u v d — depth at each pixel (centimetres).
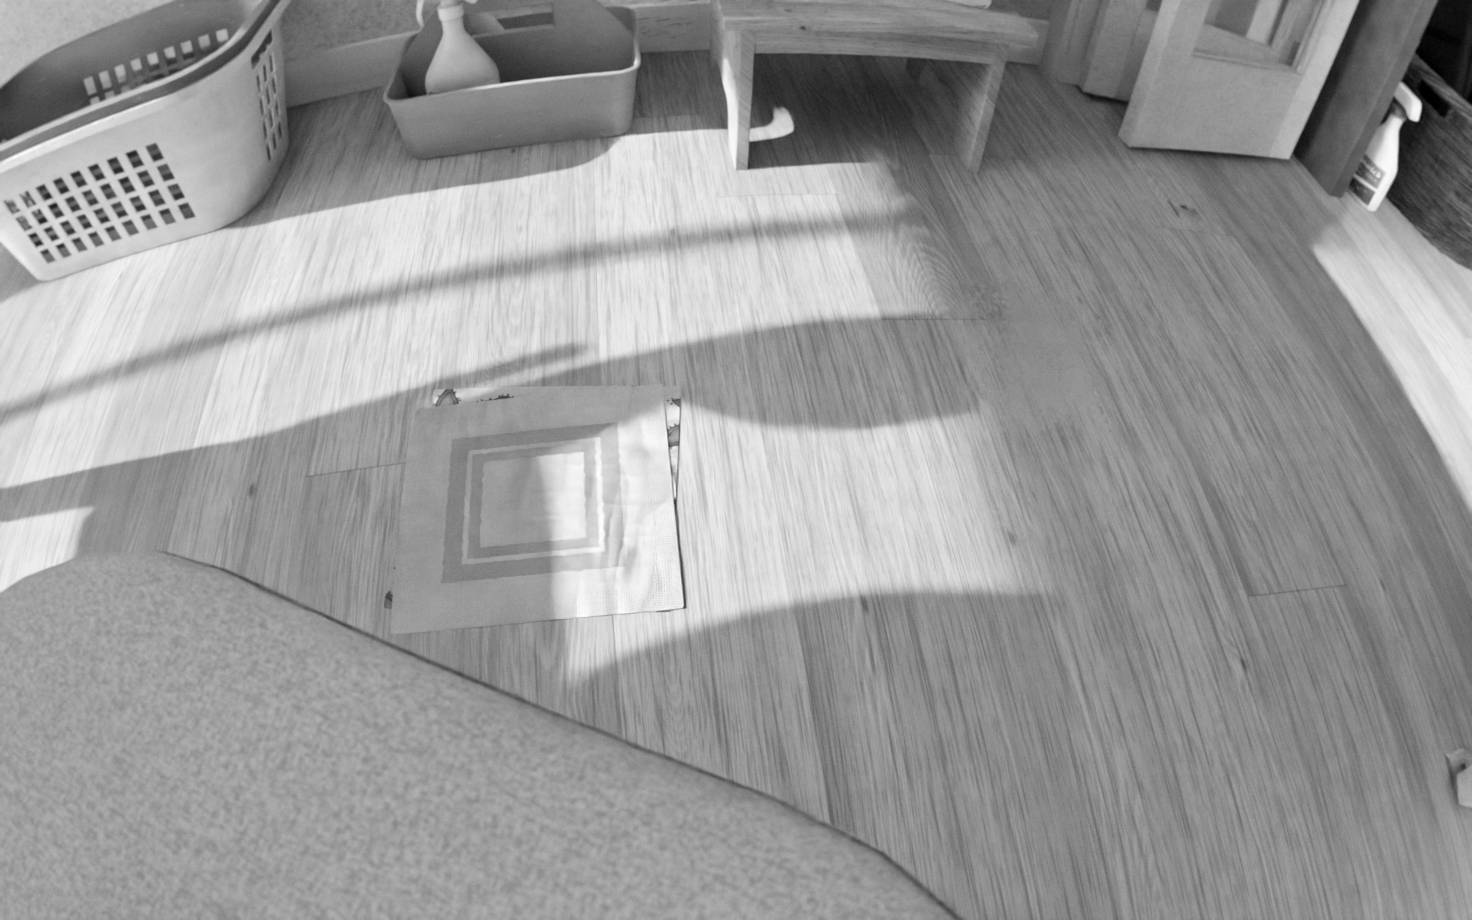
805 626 77.7
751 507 83.3
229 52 80.9
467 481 83.7
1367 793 70.8
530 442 86.0
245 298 97.4
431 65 101.1
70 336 95.6
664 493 83.5
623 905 20.5
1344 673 77.0
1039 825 69.6
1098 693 75.4
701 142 113.1
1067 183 113.4
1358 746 73.2
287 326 94.6
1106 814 70.1
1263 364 97.8
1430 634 79.7
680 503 83.3
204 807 20.8
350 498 82.7
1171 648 77.8
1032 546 82.5
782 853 21.8
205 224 103.0
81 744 21.3
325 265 100.0
